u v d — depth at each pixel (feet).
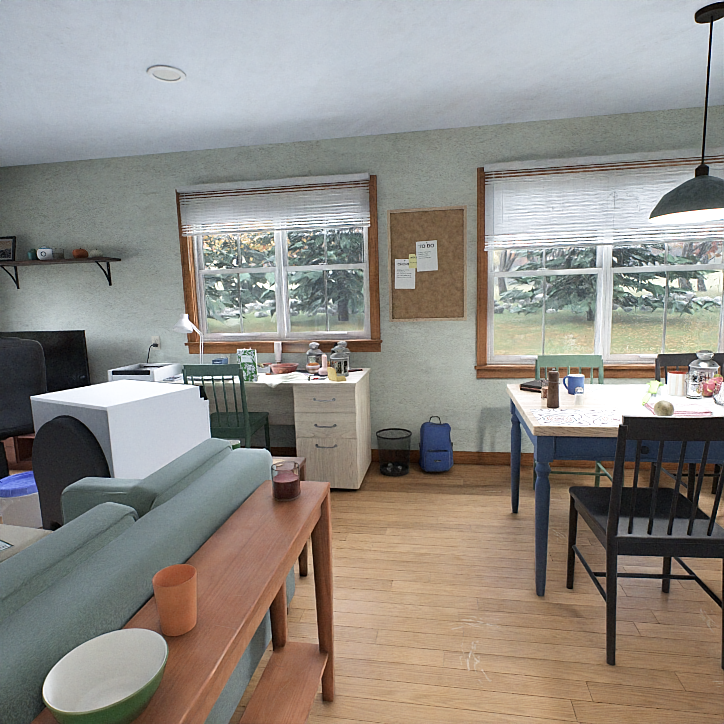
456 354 11.746
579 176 10.577
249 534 3.873
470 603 6.679
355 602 6.776
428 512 9.486
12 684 2.214
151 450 7.488
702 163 6.879
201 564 3.455
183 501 4.063
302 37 6.983
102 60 7.470
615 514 5.340
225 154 11.973
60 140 11.063
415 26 6.785
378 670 5.538
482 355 11.602
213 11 6.287
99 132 10.621
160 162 12.276
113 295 13.023
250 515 4.212
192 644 2.655
